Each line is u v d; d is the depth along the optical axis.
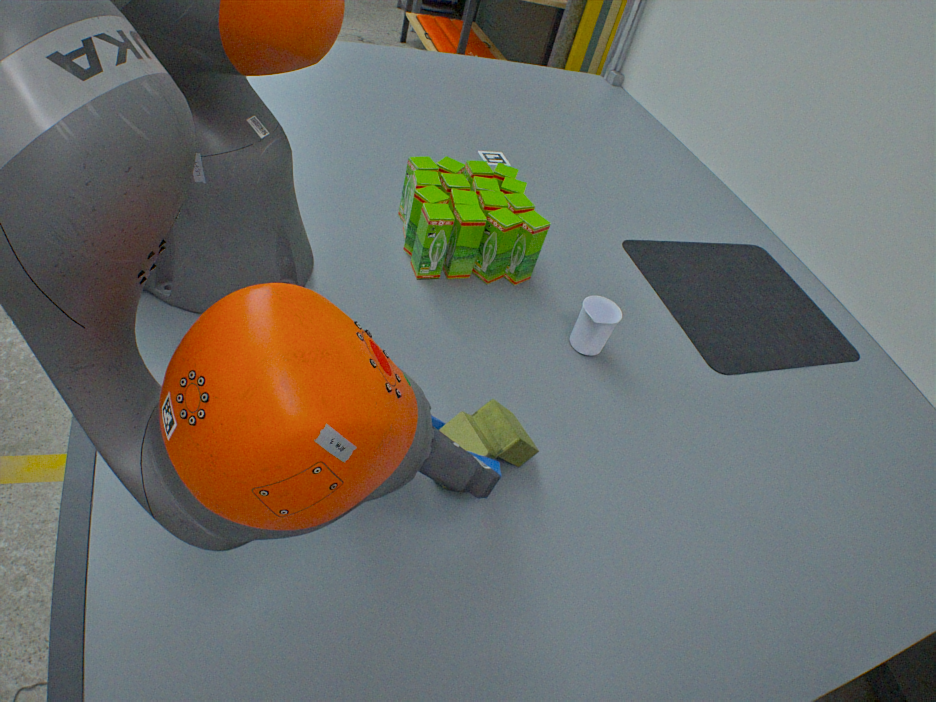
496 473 0.519
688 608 0.605
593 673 0.535
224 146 0.643
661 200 1.286
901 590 0.678
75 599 0.470
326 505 0.301
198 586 0.508
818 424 0.872
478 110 1.400
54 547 1.187
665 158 1.469
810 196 1.218
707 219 1.277
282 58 0.561
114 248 0.255
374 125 1.220
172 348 0.691
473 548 0.603
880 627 0.633
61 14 0.218
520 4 3.369
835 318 1.116
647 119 1.650
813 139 1.197
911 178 1.001
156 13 0.432
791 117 1.244
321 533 0.575
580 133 1.447
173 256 0.723
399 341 0.790
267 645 0.488
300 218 0.803
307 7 0.530
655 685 0.538
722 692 0.544
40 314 0.254
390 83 1.401
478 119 1.361
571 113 1.532
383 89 1.366
